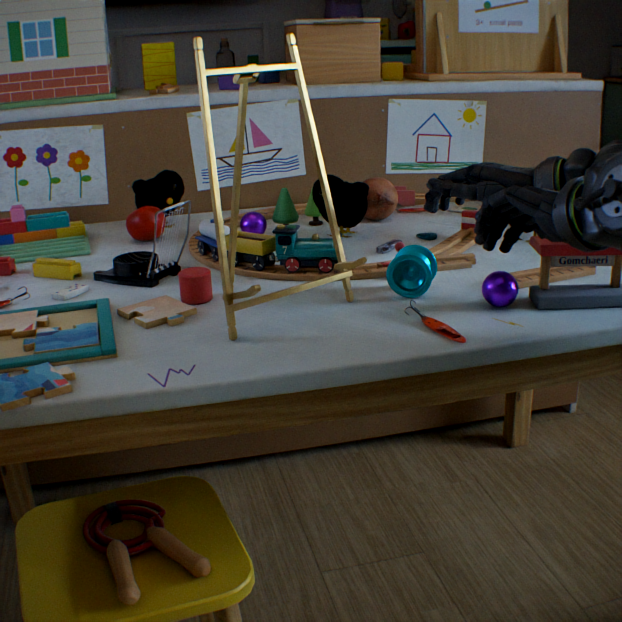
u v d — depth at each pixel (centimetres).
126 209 139.6
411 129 147.5
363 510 147.9
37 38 127.9
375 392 82.3
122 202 138.9
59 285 102.2
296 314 88.3
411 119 146.8
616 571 125.6
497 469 159.6
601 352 88.2
